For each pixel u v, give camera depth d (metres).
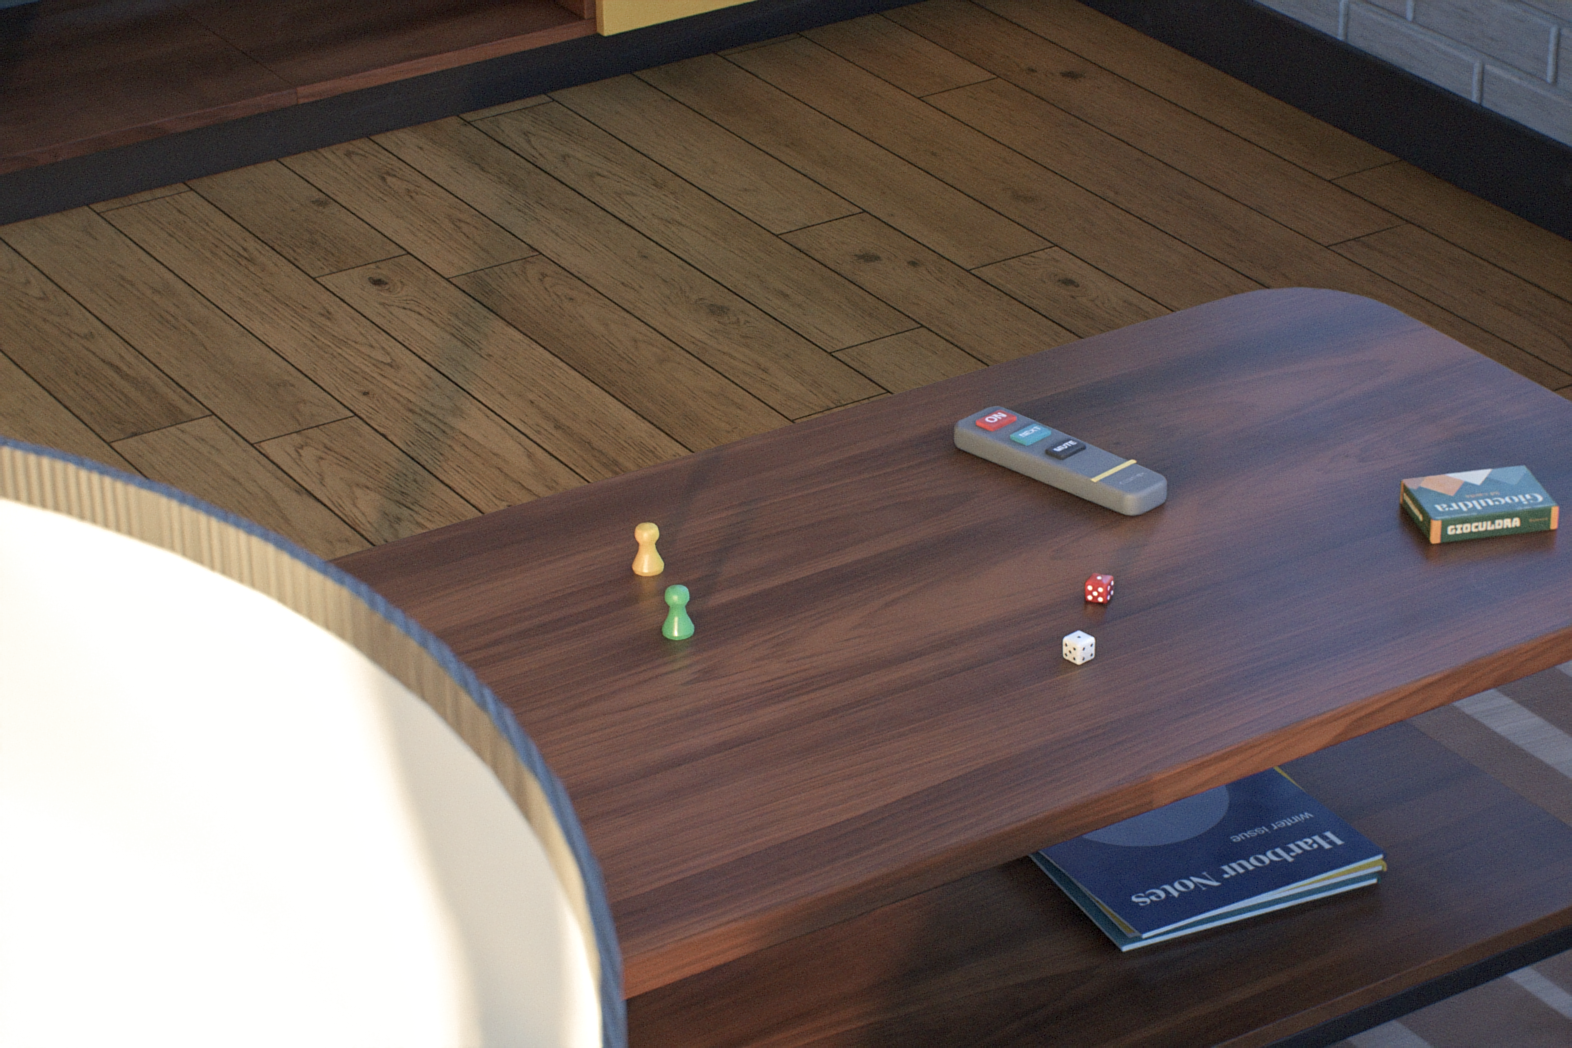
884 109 4.871
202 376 4.280
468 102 4.881
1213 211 4.594
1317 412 3.188
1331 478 3.092
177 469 4.098
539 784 0.484
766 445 3.158
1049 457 3.089
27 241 4.589
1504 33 4.524
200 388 4.256
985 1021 2.943
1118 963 3.004
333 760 0.551
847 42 5.060
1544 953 3.060
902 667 2.859
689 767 2.749
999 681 2.839
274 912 0.580
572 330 4.359
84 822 0.596
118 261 4.537
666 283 4.458
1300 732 2.786
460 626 2.922
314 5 4.923
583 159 4.759
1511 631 2.885
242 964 0.592
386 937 0.560
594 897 0.463
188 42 4.826
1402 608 2.917
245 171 4.749
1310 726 2.788
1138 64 4.978
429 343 4.339
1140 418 3.185
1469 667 2.849
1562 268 4.443
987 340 4.318
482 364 4.292
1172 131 4.796
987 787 2.719
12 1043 0.629
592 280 4.468
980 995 2.972
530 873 0.506
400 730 0.531
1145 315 4.362
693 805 2.707
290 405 4.217
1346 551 2.992
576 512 3.069
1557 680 3.670
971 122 4.831
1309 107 4.824
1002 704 2.812
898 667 2.859
